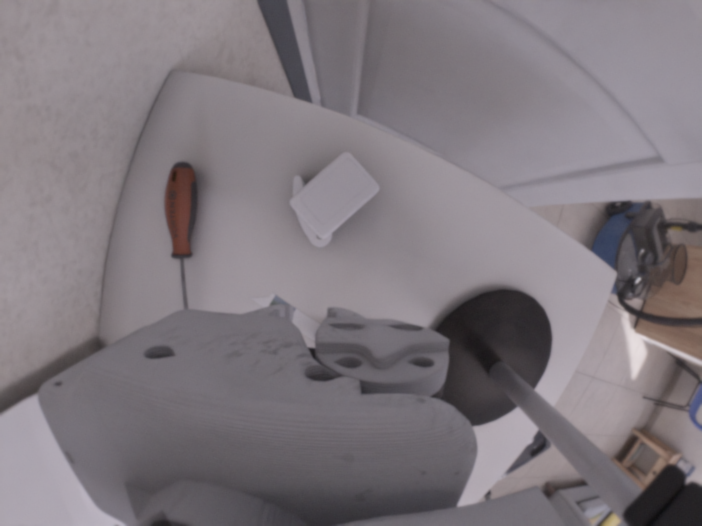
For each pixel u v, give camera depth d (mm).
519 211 204
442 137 663
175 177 174
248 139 191
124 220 195
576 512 950
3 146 66
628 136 262
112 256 199
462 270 209
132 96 156
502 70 320
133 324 208
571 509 996
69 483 133
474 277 210
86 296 184
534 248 208
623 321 1191
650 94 167
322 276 206
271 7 251
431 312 213
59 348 154
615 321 1187
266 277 205
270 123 190
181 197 172
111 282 202
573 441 100
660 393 1340
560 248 209
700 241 1153
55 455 122
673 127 173
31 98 71
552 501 1170
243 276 205
